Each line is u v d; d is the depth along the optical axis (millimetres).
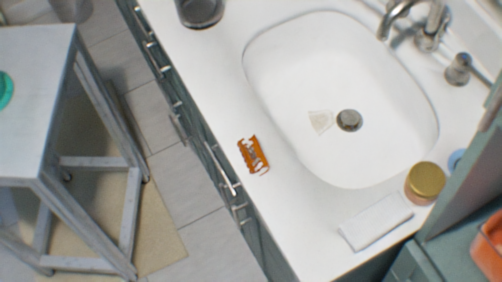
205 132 1416
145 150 2034
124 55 2260
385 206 925
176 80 1472
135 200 1780
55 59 1207
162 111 2112
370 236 900
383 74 1213
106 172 1992
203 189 1942
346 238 901
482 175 694
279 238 926
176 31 1162
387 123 1211
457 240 867
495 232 863
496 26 994
